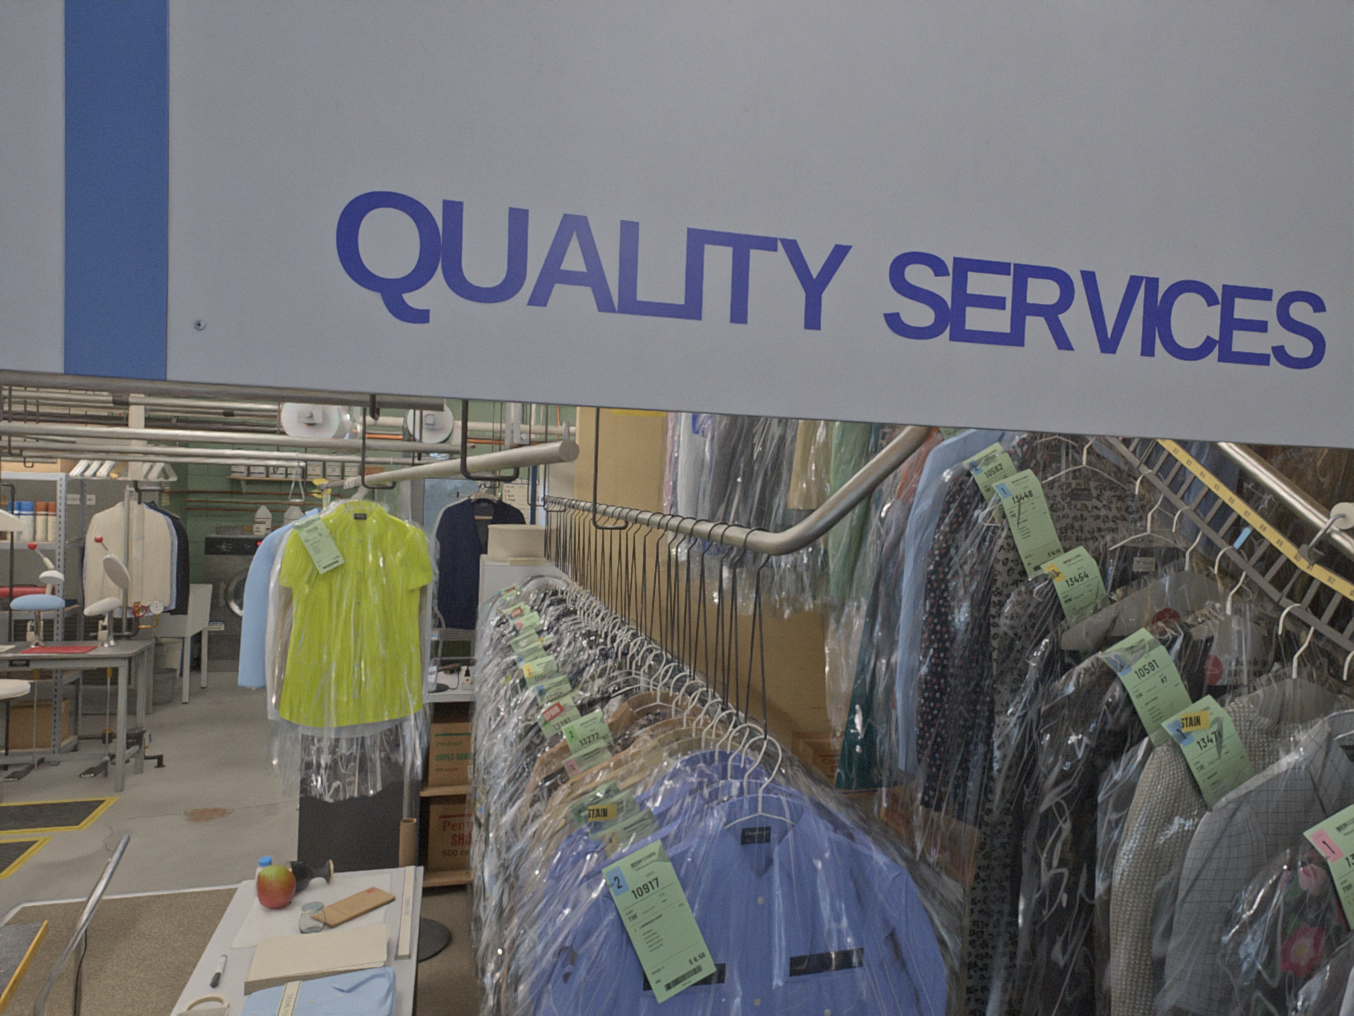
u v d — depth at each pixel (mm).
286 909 2667
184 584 5765
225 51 693
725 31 791
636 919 1043
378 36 720
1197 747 1080
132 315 681
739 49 795
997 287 867
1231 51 924
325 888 2806
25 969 2179
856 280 830
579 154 763
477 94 740
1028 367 879
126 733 5234
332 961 2318
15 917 3617
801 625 4544
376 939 2432
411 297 732
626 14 769
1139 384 911
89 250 672
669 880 1051
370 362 726
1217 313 932
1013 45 862
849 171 825
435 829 3947
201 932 3523
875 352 838
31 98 663
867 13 824
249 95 698
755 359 808
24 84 662
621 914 1038
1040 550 1478
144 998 3085
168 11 681
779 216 809
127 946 3412
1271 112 939
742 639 4466
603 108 766
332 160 714
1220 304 932
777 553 1038
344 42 714
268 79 701
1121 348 905
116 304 678
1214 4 917
